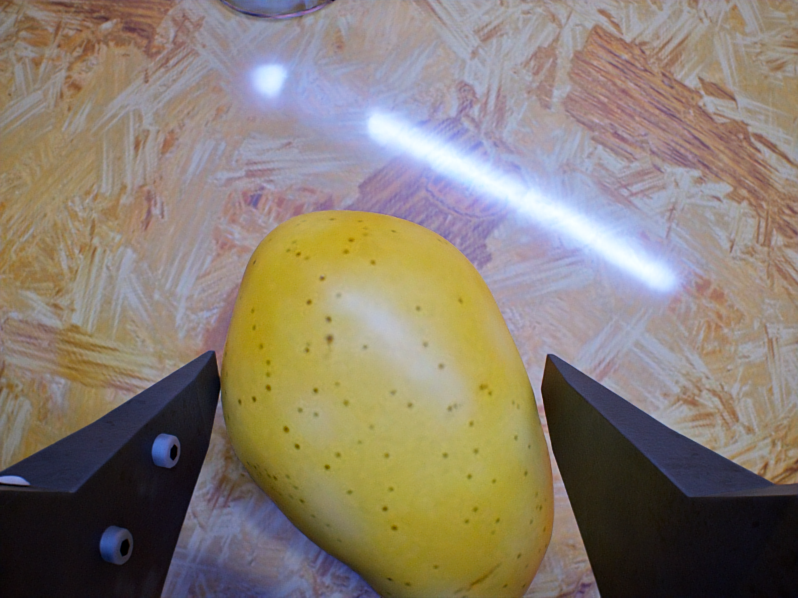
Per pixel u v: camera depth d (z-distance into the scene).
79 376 0.159
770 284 0.171
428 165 0.169
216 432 0.160
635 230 0.170
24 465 0.073
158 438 0.093
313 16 0.171
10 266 0.160
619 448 0.091
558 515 0.162
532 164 0.170
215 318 0.162
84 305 0.161
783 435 0.167
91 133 0.165
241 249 0.164
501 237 0.168
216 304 0.163
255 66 0.169
